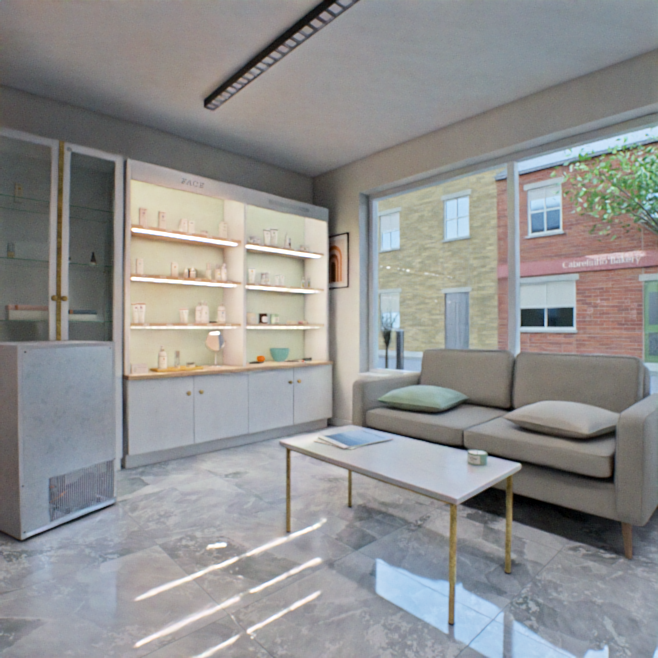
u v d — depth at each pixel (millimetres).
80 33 2099
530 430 2036
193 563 1639
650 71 2211
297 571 1593
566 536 1838
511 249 2926
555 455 1792
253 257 3773
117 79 2523
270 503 2224
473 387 2680
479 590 1465
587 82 2444
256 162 3824
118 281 2674
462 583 1509
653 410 1705
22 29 2048
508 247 2942
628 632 1227
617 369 2131
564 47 2213
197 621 1304
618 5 1890
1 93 2530
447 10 1967
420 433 2303
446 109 2909
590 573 1548
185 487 2436
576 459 1730
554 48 2225
